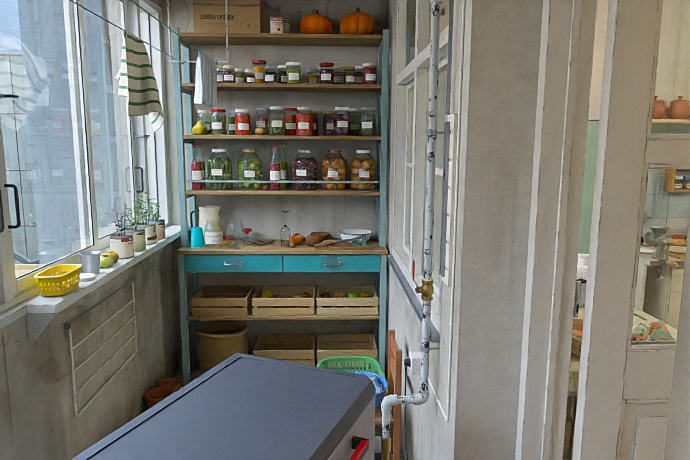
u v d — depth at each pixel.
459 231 1.485
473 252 1.458
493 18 1.363
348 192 3.120
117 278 2.341
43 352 1.845
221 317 3.126
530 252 1.441
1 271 1.633
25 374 1.735
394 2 2.909
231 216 3.380
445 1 2.802
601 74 3.315
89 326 2.203
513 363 1.512
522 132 1.411
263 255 3.074
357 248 3.082
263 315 3.155
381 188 3.121
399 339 2.701
